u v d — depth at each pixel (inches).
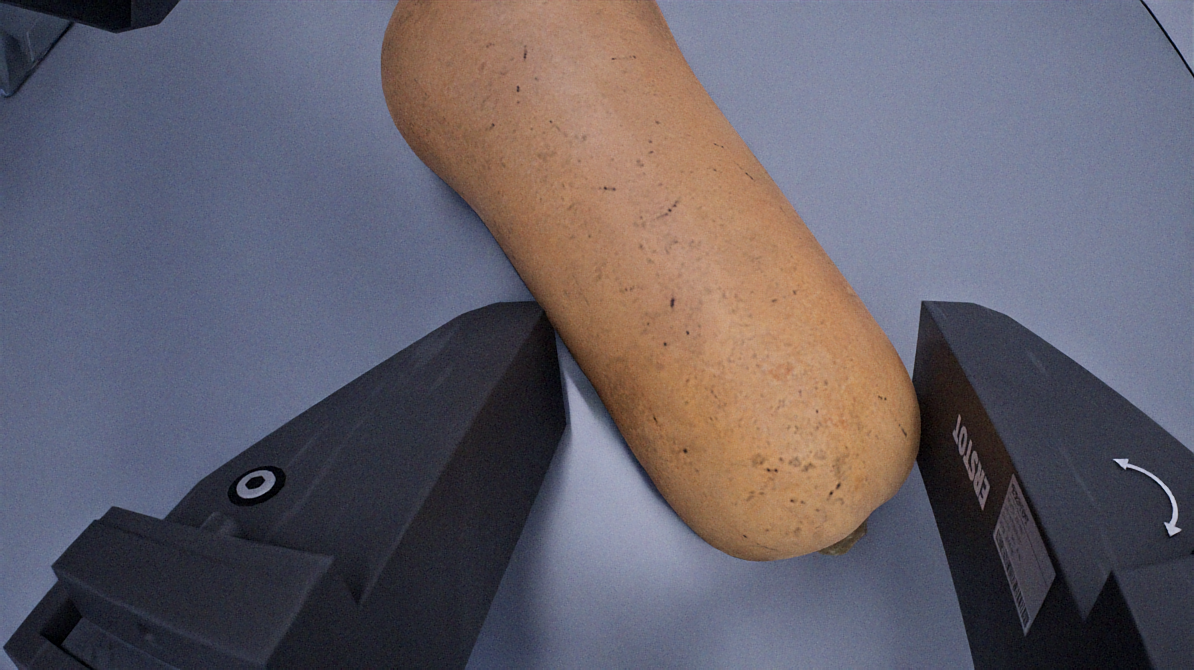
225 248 5.99
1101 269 5.52
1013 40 6.36
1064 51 6.33
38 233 6.33
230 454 5.41
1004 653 2.23
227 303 5.82
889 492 3.64
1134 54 6.36
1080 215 5.69
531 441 4.13
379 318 5.69
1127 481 2.17
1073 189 5.78
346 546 2.40
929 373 3.89
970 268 5.58
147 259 6.03
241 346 5.69
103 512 5.27
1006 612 2.30
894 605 4.82
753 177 3.98
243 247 5.98
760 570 4.98
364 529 2.49
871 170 5.88
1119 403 2.71
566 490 5.23
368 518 2.56
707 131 3.99
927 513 5.01
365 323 5.68
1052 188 5.78
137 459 5.42
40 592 5.01
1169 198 5.72
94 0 2.16
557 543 5.11
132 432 5.50
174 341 5.74
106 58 7.14
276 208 6.07
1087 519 2.04
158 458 5.42
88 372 5.71
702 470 3.63
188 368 5.66
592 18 3.91
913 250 5.65
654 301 3.66
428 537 2.68
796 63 6.25
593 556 5.07
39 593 5.01
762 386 3.44
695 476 3.69
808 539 3.56
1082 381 2.96
